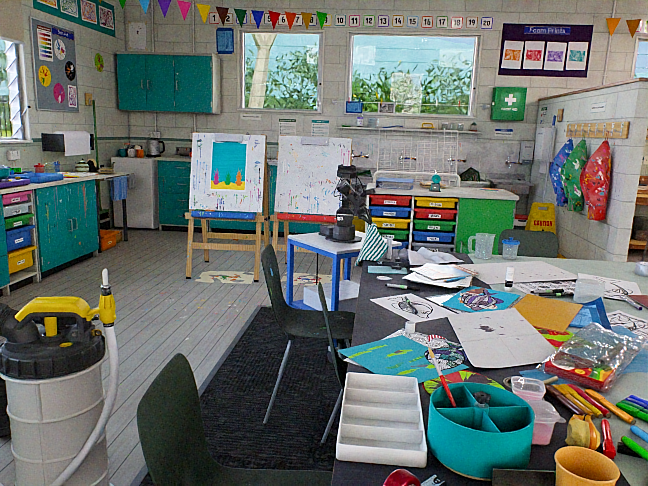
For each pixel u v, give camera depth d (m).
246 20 6.262
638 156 3.845
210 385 2.597
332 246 2.871
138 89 6.211
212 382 2.628
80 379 1.493
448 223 3.956
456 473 0.961
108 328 1.540
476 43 6.116
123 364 2.787
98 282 4.192
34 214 4.044
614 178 4.058
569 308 1.902
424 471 0.963
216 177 4.368
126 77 6.196
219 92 6.399
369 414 1.122
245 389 2.570
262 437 2.177
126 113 6.577
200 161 4.376
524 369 1.401
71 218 4.499
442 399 1.072
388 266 2.419
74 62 5.394
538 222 5.244
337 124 6.405
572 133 4.950
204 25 6.322
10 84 4.649
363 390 1.194
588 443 1.016
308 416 2.349
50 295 3.839
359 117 6.260
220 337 3.191
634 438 1.095
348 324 2.414
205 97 6.154
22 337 1.490
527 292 2.091
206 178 4.372
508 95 5.995
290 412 2.377
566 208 5.051
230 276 4.492
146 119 6.619
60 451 1.490
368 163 6.462
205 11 5.411
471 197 3.877
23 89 4.699
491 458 0.914
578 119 4.870
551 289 2.139
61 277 4.289
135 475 1.913
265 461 2.021
